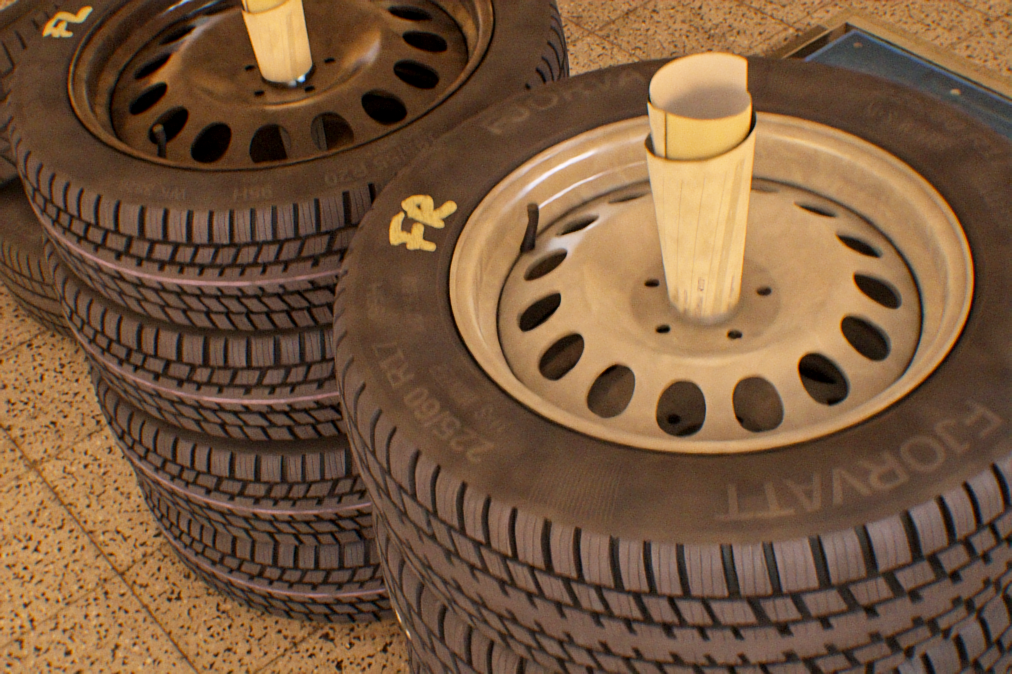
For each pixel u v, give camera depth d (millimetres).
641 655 1200
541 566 1160
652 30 3219
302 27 1861
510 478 1172
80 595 2258
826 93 1494
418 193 1447
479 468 1185
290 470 1900
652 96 1256
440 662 1416
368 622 2163
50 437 2513
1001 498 1142
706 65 1270
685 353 1311
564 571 1151
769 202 1420
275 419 1849
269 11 1815
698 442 1199
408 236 1400
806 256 1374
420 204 1434
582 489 1152
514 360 1354
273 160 2101
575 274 1375
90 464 2457
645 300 1388
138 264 1716
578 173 1507
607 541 1125
